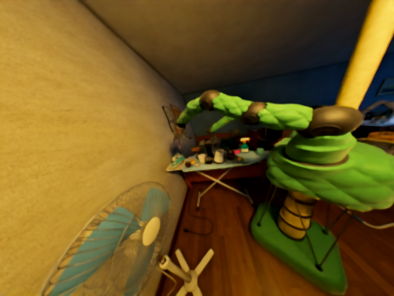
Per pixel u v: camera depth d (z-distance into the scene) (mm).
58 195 344
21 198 281
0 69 292
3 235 249
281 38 1140
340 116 211
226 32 937
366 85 273
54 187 339
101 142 512
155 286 631
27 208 286
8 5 330
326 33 1180
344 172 286
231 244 834
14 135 291
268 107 284
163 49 1019
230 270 695
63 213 346
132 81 851
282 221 702
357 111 208
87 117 477
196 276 672
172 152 1315
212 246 841
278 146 489
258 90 2559
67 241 341
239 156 983
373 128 1576
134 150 708
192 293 626
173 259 800
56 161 356
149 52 1028
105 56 647
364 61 256
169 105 1595
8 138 281
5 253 246
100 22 668
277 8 790
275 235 739
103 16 656
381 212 886
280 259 686
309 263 584
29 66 344
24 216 279
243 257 747
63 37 455
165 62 1230
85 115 471
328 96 2550
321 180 328
